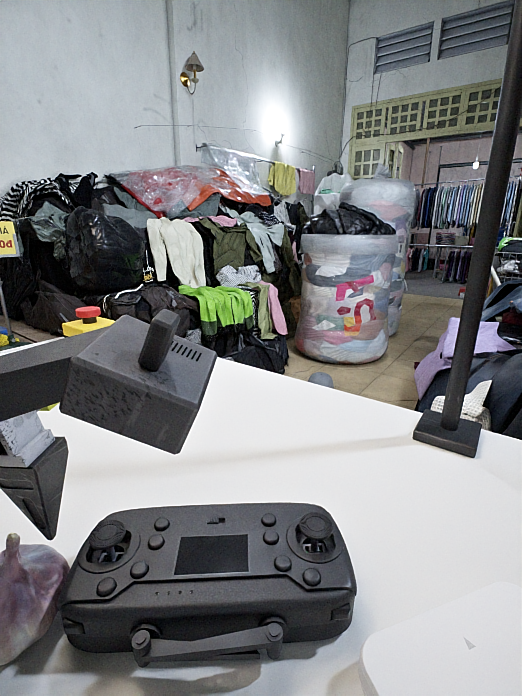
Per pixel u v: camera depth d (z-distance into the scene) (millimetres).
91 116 2603
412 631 174
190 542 208
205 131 3493
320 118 5148
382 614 202
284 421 410
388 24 4966
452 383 357
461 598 190
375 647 168
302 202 4616
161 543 205
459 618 180
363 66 5298
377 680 155
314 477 317
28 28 2186
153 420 112
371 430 392
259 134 4145
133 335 129
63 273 1975
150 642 167
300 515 229
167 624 174
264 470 326
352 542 250
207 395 473
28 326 2010
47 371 114
